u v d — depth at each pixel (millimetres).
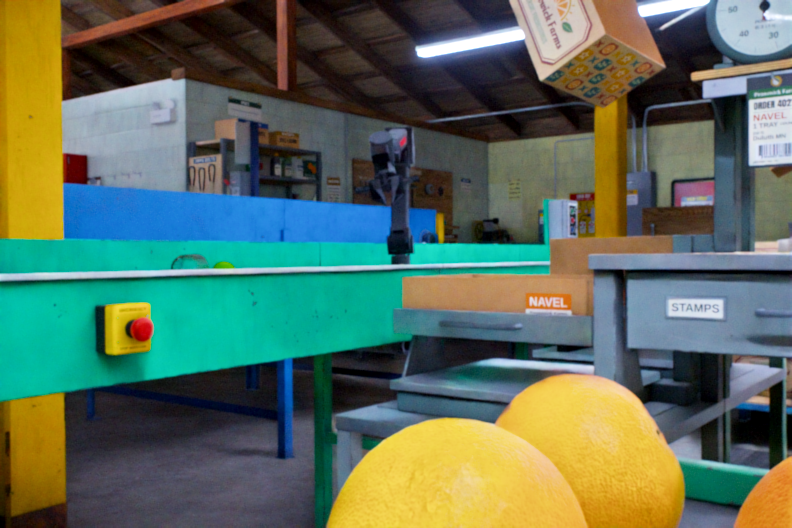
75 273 1332
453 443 283
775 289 1167
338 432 1667
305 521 2645
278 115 8053
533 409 394
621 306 1329
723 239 1729
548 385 405
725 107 1724
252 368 5256
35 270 1748
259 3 9396
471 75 10092
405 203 2485
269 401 4824
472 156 10978
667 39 8155
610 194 6137
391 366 6300
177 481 3127
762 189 9162
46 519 2470
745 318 1192
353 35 9539
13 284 1262
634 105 9750
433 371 1823
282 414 3458
